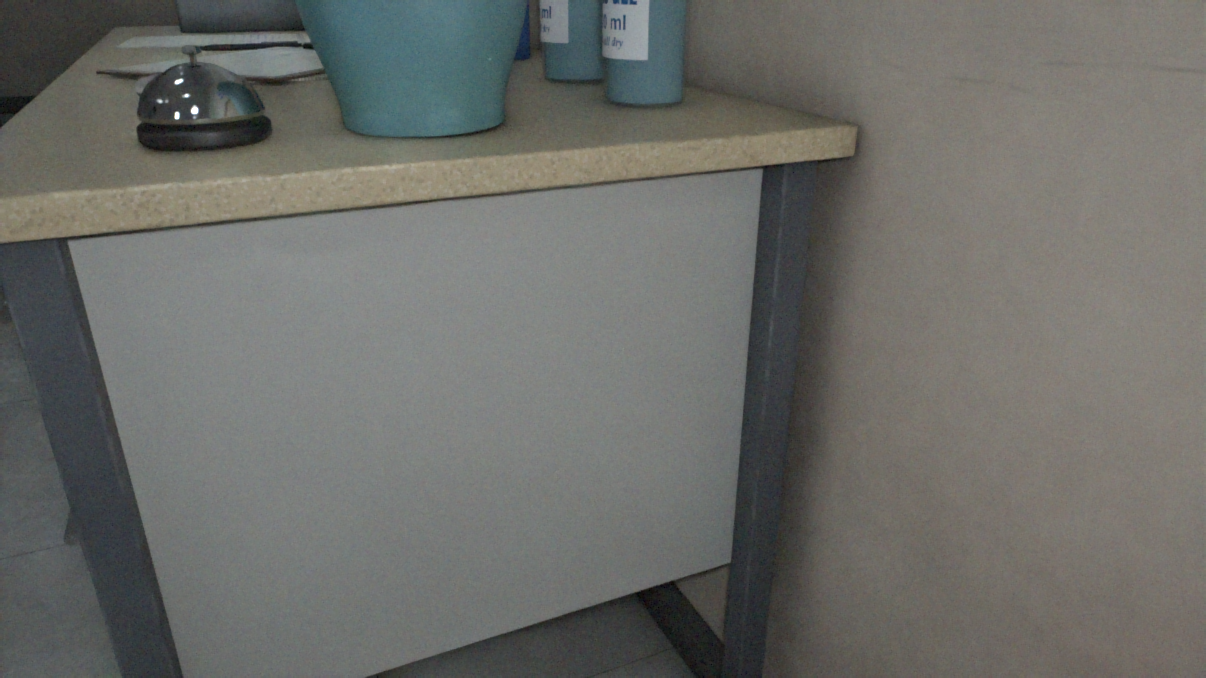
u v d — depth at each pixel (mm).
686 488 784
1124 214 473
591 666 1115
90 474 517
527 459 695
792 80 720
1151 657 503
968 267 580
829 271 717
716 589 1009
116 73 891
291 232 548
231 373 566
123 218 460
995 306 564
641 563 795
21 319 470
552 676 1099
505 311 636
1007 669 608
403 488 656
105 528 533
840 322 715
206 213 477
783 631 884
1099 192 484
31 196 439
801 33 699
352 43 548
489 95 599
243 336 560
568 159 557
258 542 621
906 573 691
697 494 793
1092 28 472
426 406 637
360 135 597
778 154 626
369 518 653
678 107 725
